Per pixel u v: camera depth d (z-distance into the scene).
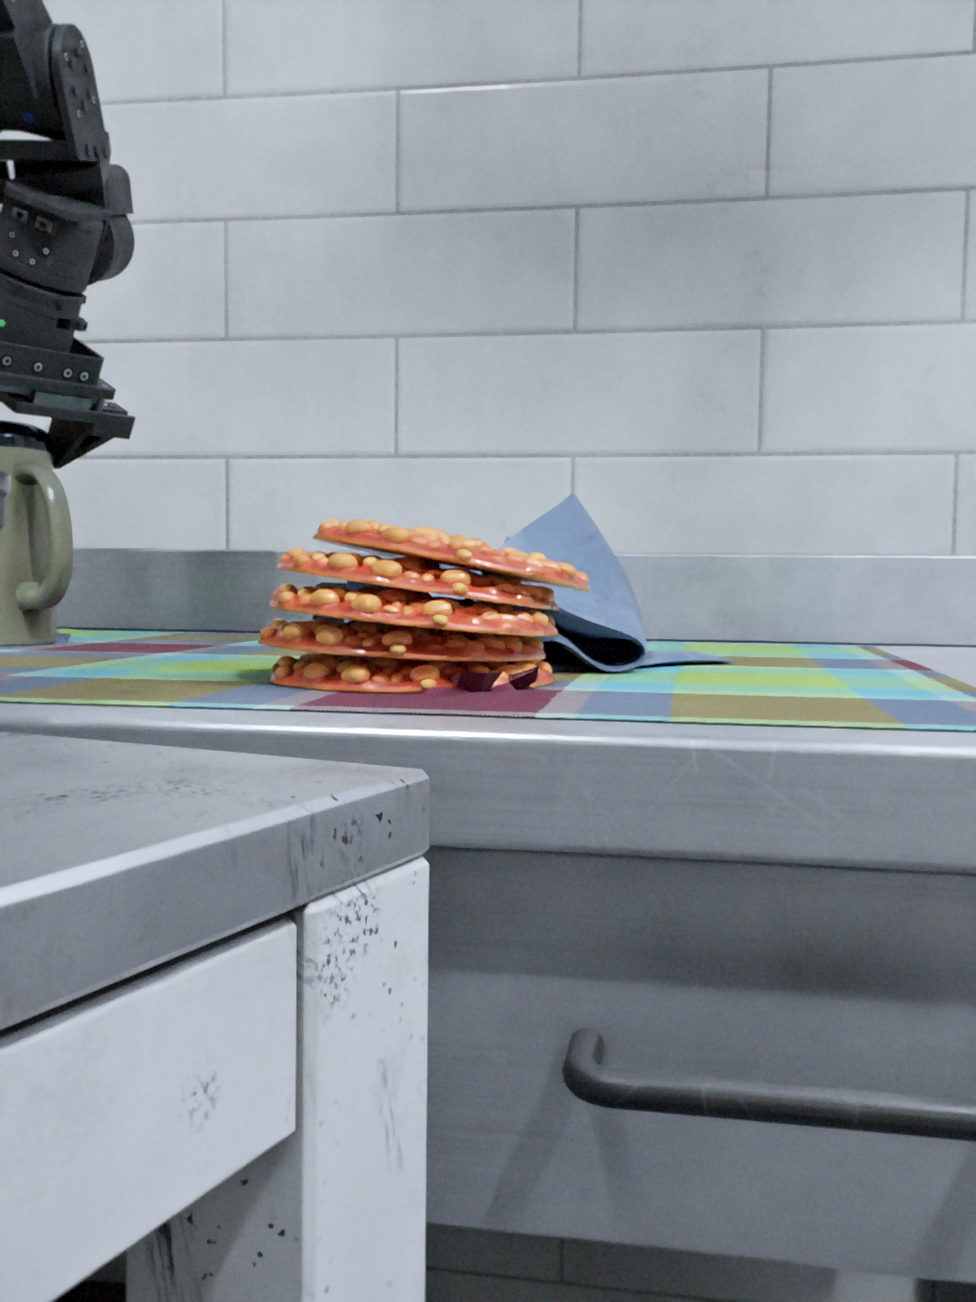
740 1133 0.411
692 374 0.984
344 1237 0.203
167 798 0.192
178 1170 0.167
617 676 0.600
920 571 0.927
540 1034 0.421
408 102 1.010
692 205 0.977
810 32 0.955
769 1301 1.016
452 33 1.001
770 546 0.981
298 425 1.041
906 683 0.578
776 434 0.976
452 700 0.473
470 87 1.001
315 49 1.020
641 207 0.983
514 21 0.992
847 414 0.966
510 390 1.009
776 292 0.970
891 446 0.962
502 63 0.995
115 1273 1.114
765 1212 0.411
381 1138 0.212
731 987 0.409
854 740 0.381
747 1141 0.411
